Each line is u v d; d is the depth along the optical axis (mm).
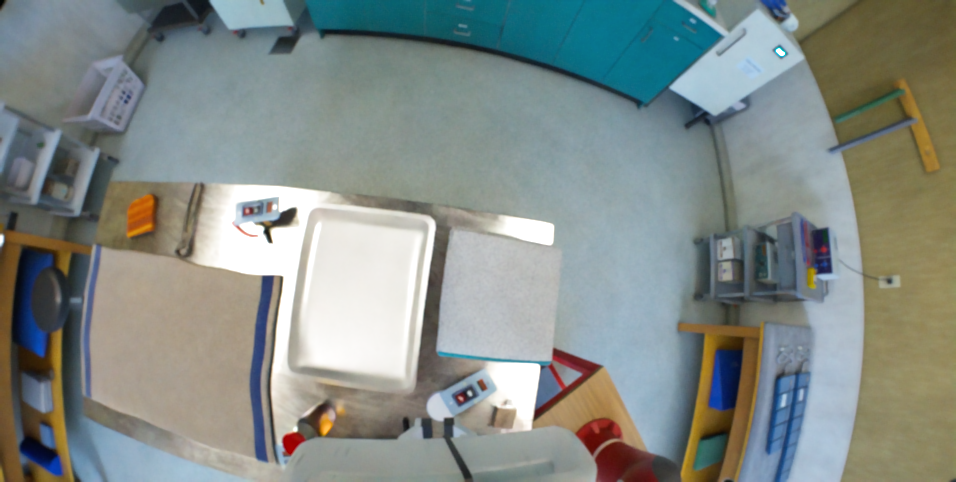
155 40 949
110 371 325
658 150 1799
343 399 479
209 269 420
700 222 1842
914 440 470
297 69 1257
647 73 1419
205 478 967
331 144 1296
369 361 495
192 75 1063
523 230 585
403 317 516
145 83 950
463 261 451
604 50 1326
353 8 1097
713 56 1134
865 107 724
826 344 1051
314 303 479
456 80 1482
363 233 509
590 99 1694
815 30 897
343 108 1319
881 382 701
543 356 470
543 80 1621
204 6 946
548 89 1622
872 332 794
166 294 389
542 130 1579
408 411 506
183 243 399
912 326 591
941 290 465
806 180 1214
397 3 1100
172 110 1029
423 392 516
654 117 1831
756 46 943
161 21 849
